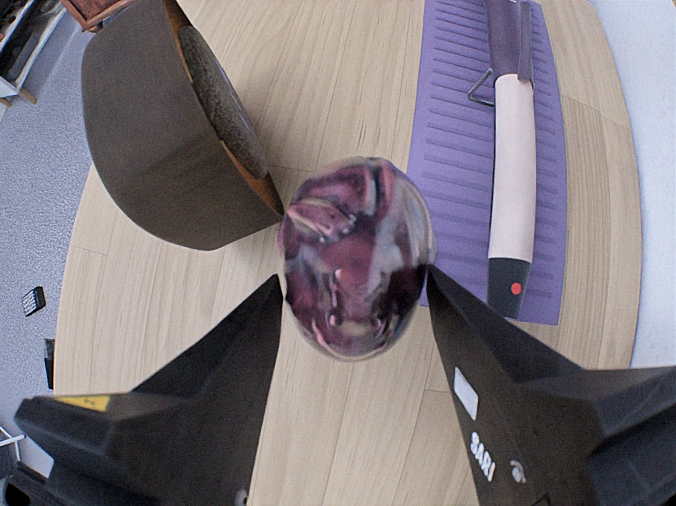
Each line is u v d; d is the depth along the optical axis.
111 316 0.203
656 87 0.187
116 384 0.196
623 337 0.192
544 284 0.198
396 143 0.217
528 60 0.167
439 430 0.189
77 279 0.207
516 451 0.052
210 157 0.103
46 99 1.098
